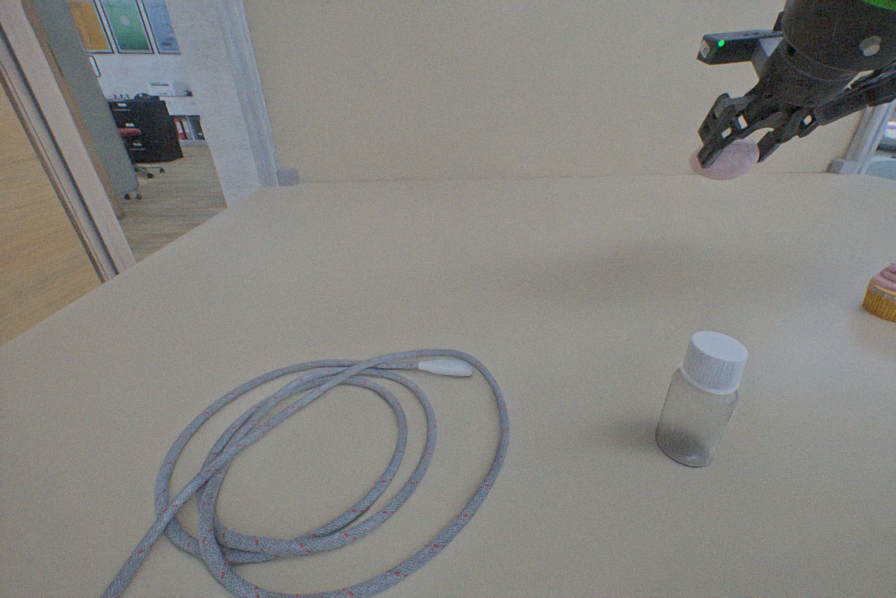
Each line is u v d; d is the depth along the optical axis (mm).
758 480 247
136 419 289
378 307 435
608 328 399
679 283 491
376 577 192
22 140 1069
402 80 899
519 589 193
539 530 218
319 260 549
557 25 884
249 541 200
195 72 2427
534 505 231
